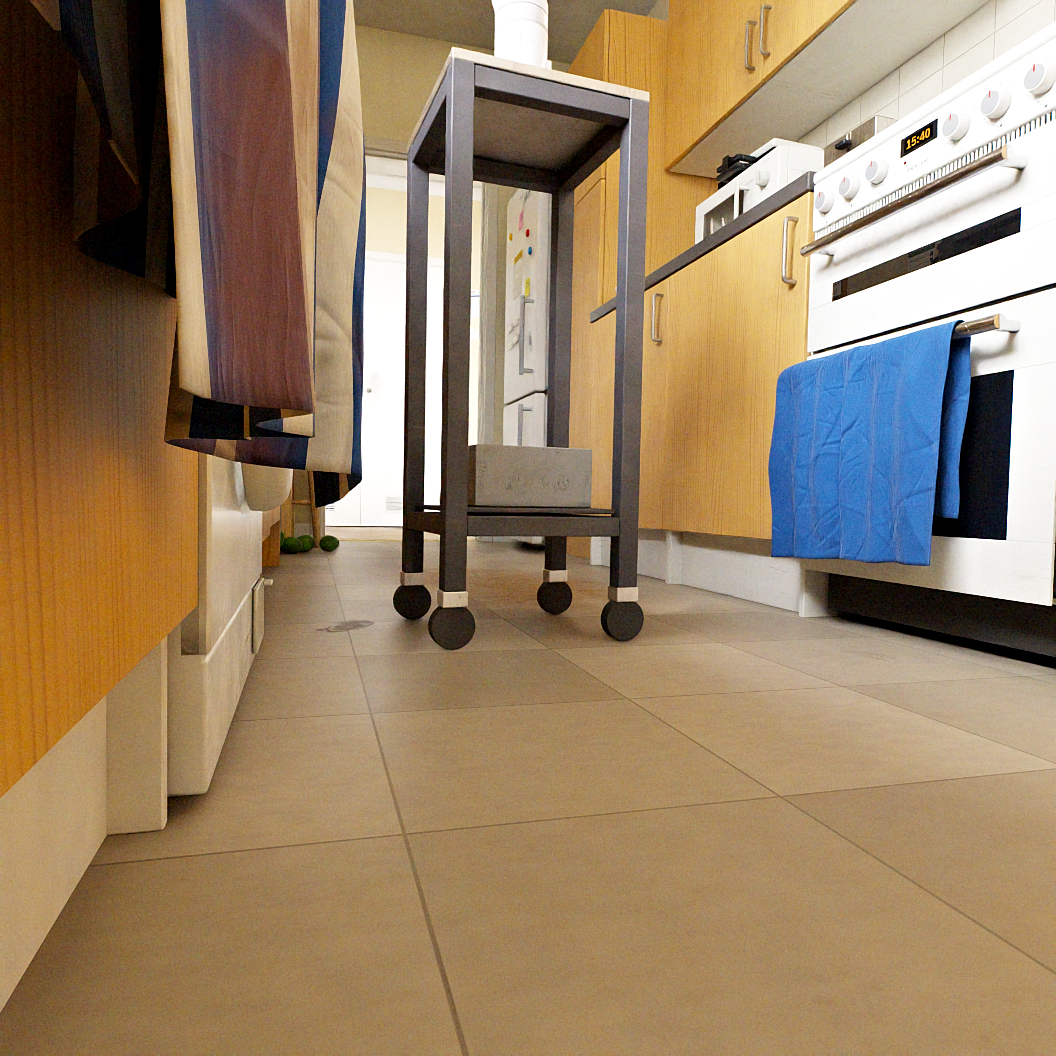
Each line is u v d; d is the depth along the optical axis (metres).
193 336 0.125
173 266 0.307
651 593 1.916
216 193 0.140
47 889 0.394
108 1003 0.344
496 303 4.029
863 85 2.176
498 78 1.133
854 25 1.905
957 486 1.130
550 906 0.433
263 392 0.153
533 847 0.506
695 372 1.967
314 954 0.384
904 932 0.414
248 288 0.149
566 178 1.452
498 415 4.059
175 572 0.443
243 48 0.148
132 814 0.514
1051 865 0.495
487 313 4.005
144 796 0.516
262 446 0.376
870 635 1.358
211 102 0.138
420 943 0.395
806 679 1.007
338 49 0.376
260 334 0.152
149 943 0.390
